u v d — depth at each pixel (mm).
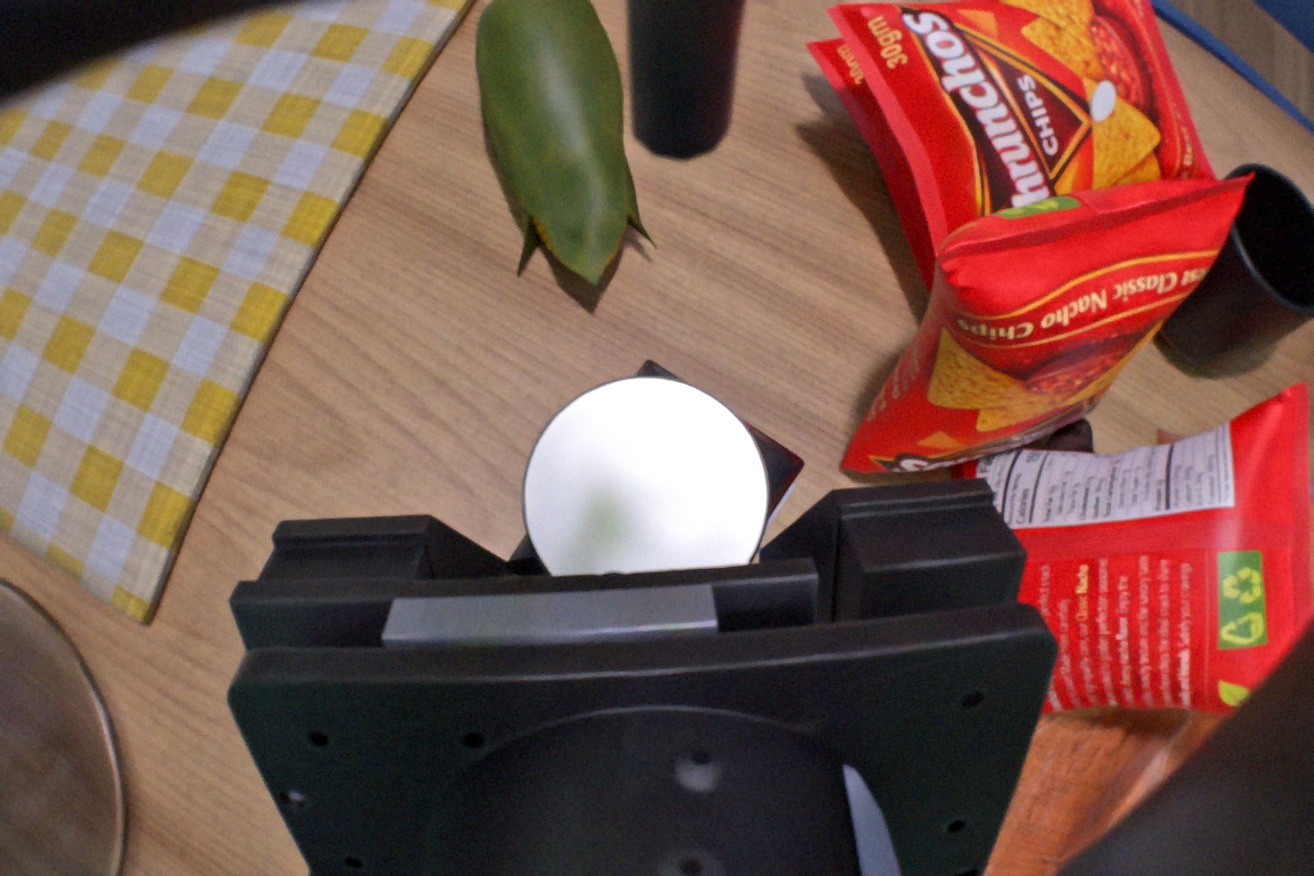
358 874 110
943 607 120
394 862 109
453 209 396
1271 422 265
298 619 109
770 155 414
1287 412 268
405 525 127
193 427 342
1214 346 364
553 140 346
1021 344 251
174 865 308
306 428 364
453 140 405
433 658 97
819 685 97
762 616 112
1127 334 261
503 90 348
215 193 376
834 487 374
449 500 361
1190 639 259
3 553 336
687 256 397
